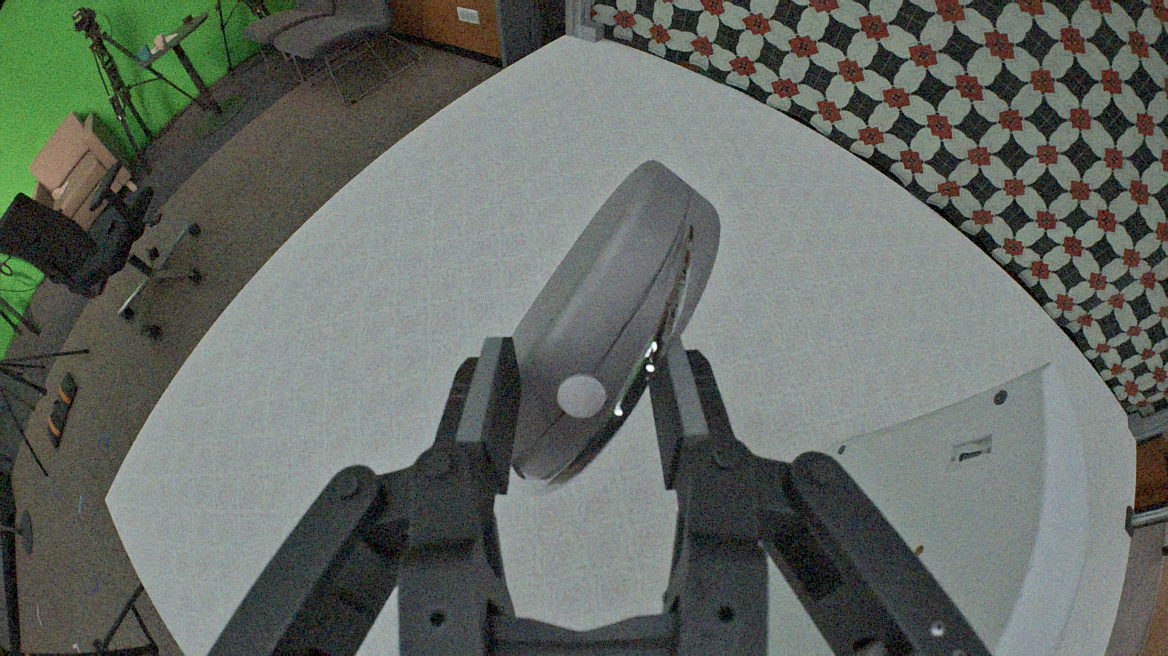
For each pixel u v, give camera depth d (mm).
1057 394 149
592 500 381
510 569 348
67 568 654
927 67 430
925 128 513
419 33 2020
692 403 83
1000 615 105
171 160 1698
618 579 350
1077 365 483
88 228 1326
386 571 70
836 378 445
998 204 498
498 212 517
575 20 694
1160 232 230
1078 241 405
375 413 401
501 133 585
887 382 446
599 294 111
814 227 541
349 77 1951
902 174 608
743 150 600
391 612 319
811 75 576
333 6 1762
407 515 67
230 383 398
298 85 1949
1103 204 325
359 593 65
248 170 1613
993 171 466
